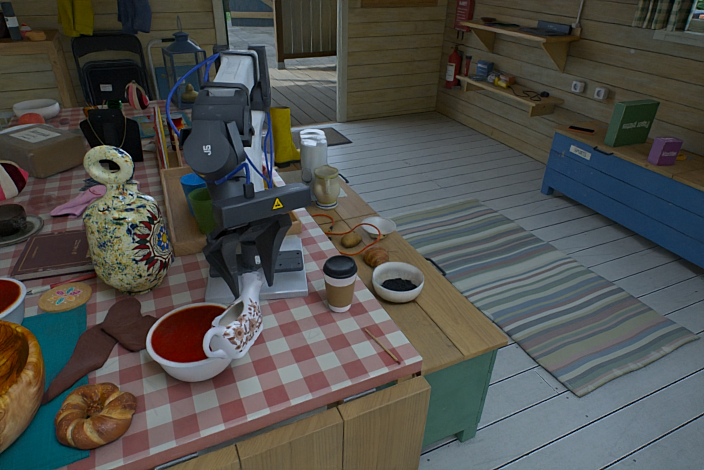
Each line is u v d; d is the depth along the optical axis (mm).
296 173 2238
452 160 3615
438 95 4652
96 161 844
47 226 1189
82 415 684
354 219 1866
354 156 3644
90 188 1287
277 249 678
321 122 4352
